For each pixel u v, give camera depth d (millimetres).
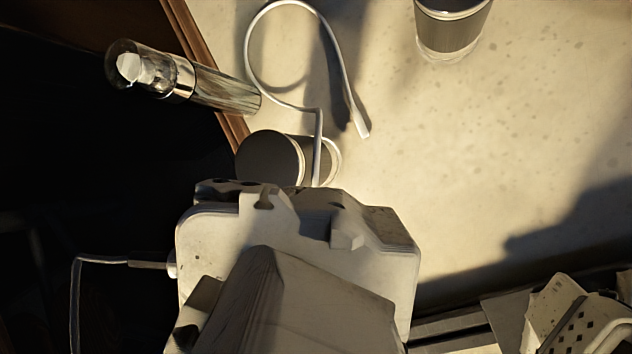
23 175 1411
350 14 306
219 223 80
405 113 296
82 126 663
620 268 218
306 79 327
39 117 575
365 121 310
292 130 338
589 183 251
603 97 243
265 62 342
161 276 1433
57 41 451
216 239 82
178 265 84
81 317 960
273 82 341
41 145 655
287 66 334
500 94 268
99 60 519
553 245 263
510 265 275
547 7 251
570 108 251
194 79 248
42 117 579
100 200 1378
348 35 309
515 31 260
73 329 103
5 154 625
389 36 295
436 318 274
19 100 515
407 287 83
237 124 361
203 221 80
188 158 1145
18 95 504
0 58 429
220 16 357
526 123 263
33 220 1131
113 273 1544
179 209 1364
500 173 272
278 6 332
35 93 518
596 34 242
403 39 291
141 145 873
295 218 79
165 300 1437
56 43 451
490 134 273
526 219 268
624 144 241
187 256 83
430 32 218
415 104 292
